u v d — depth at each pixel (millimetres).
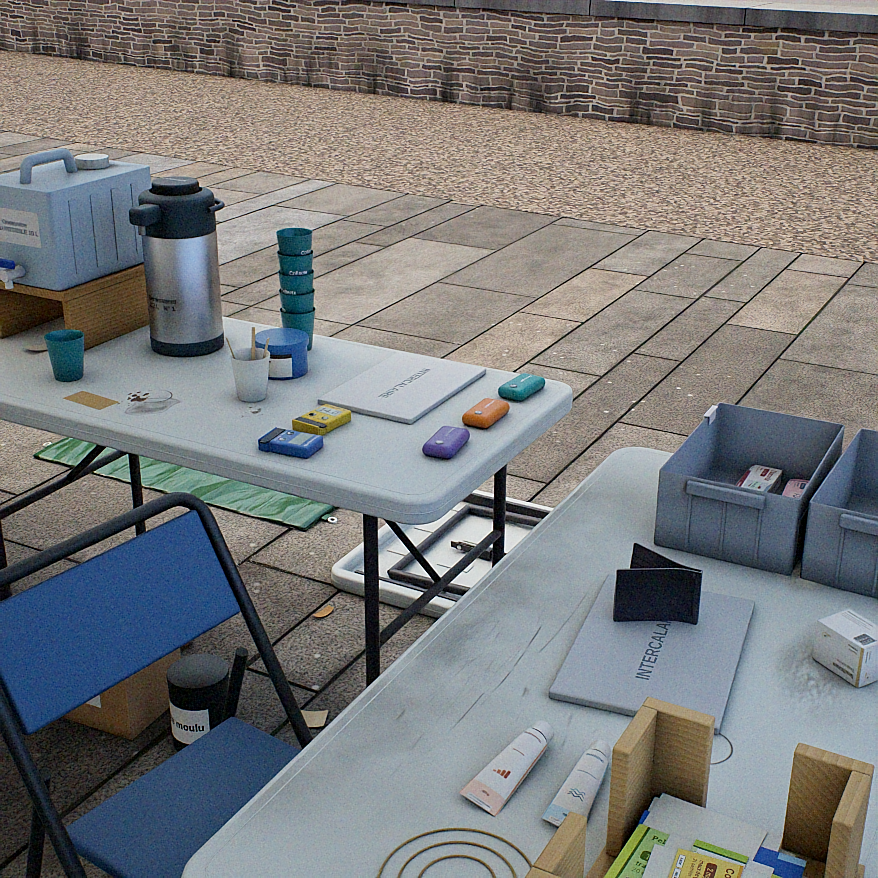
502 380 2478
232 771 1831
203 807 1759
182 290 2529
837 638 1543
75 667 1692
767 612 1691
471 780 1348
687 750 1252
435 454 2129
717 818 1235
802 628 1655
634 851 1190
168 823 1730
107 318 2657
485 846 1272
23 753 1610
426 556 3322
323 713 2706
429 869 1245
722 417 2063
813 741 1437
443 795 1346
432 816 1315
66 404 2347
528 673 1555
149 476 3775
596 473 2087
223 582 1892
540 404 2364
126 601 1770
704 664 1555
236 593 1909
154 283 2538
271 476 2106
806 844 1223
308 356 2597
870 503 1984
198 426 2256
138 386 2434
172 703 2550
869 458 1972
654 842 1201
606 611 1666
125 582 1776
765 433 2038
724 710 1473
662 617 1644
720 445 2082
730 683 1519
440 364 2524
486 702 1499
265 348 2327
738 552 1801
